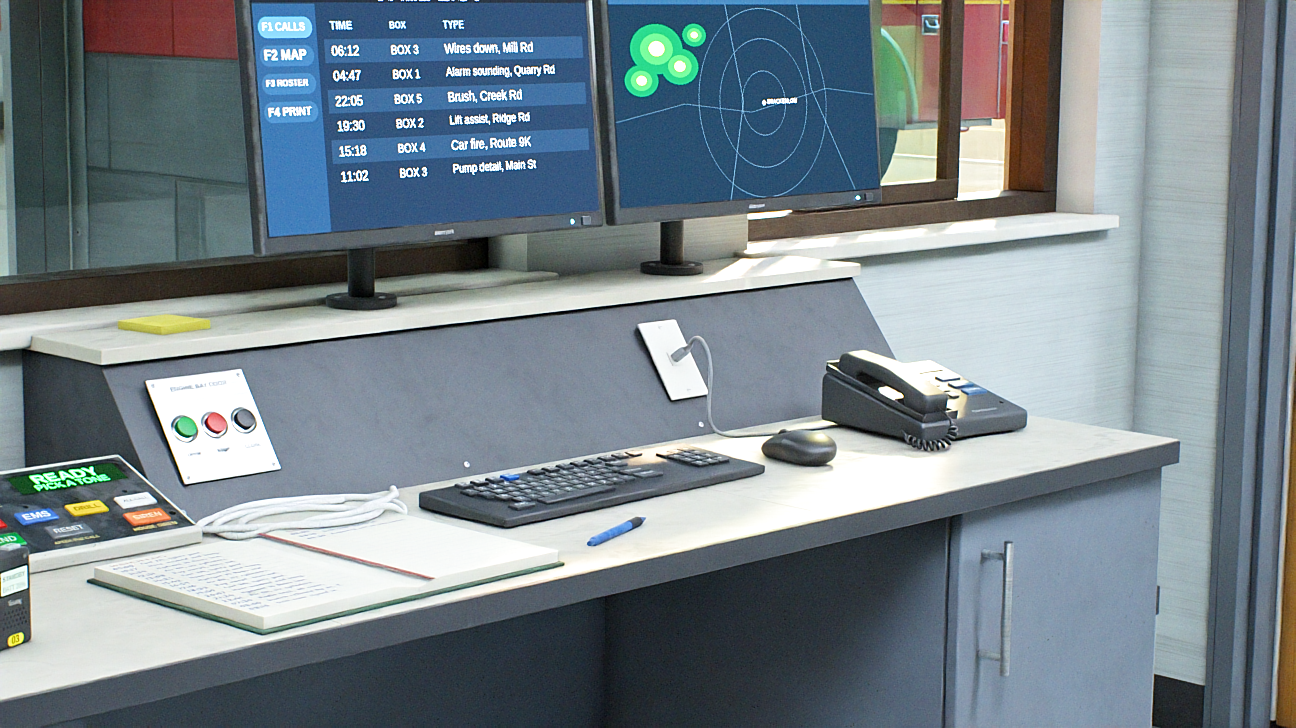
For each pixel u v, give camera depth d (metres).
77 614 2.315
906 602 3.058
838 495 2.888
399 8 2.927
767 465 3.062
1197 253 4.379
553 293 3.252
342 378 2.939
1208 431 4.401
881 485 2.948
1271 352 4.342
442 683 3.254
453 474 2.962
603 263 3.510
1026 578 3.096
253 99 2.782
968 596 3.014
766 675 3.244
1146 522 3.275
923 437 3.195
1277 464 4.430
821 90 3.460
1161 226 4.426
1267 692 4.503
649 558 2.572
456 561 2.470
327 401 2.906
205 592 2.333
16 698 2.052
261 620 2.254
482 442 3.018
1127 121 4.387
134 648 2.201
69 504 2.582
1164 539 4.492
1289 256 4.373
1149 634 3.313
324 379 2.922
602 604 3.449
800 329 3.499
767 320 3.466
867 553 3.096
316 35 2.841
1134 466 3.195
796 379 3.434
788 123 3.413
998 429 3.278
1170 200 4.407
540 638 3.371
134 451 2.707
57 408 2.812
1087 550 3.185
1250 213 4.282
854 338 3.561
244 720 3.030
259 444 2.802
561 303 3.211
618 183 3.186
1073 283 4.330
